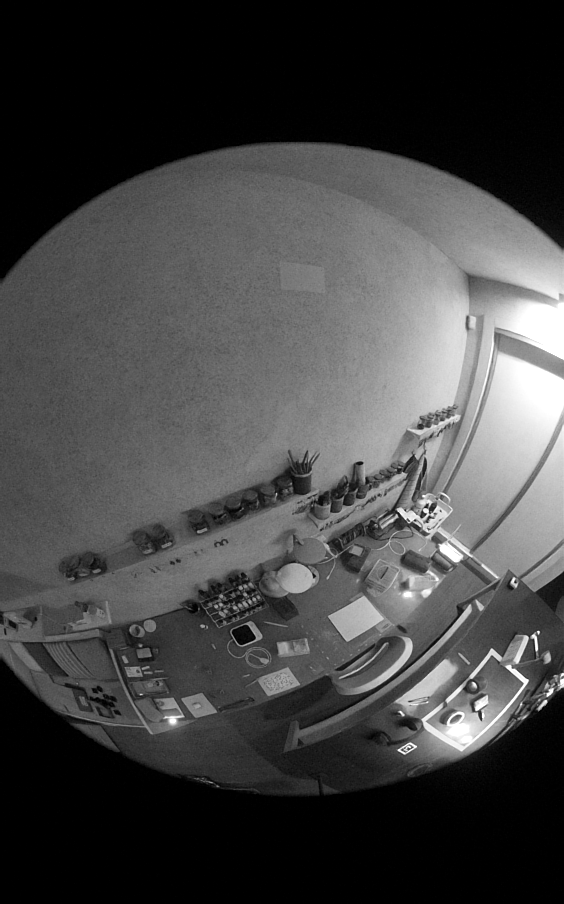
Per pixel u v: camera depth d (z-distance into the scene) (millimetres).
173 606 967
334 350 644
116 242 130
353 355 694
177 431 534
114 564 551
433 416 1156
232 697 568
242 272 360
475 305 836
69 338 232
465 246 344
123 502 536
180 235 209
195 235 227
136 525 601
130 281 239
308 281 449
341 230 345
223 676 677
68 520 432
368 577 1081
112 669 573
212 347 457
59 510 400
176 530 702
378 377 823
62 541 436
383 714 417
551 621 430
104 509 505
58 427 320
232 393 561
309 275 436
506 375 969
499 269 387
